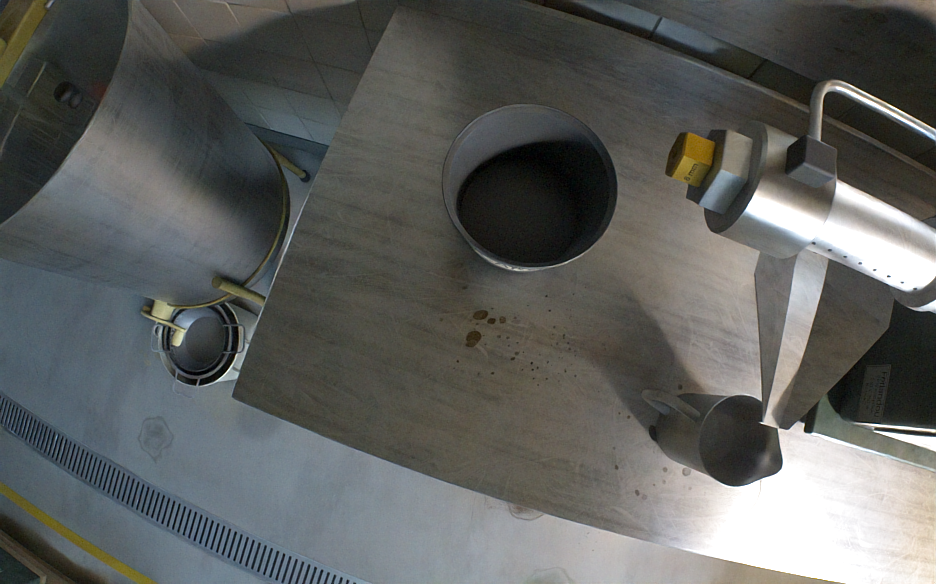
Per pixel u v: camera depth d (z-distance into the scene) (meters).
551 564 1.263
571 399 0.534
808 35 0.461
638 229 0.571
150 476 1.299
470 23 0.626
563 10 0.591
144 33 0.494
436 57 0.615
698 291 0.557
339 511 1.291
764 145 0.288
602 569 1.259
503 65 0.613
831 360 0.372
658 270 0.562
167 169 0.582
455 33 0.623
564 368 0.541
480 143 0.521
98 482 1.289
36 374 1.352
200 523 1.276
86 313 1.392
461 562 1.265
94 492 1.284
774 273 0.375
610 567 1.260
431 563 1.265
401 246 0.567
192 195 0.656
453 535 1.280
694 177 0.323
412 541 1.276
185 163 0.615
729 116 0.602
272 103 1.197
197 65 1.086
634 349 0.545
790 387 0.384
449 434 0.527
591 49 0.599
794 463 0.517
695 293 0.557
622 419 0.530
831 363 0.372
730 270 0.562
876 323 0.359
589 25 0.559
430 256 0.564
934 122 0.477
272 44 0.899
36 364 1.358
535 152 0.564
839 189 0.298
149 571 1.242
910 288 0.312
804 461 0.517
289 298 0.555
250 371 0.539
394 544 1.274
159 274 0.719
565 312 0.553
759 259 0.364
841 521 0.502
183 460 1.311
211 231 0.744
